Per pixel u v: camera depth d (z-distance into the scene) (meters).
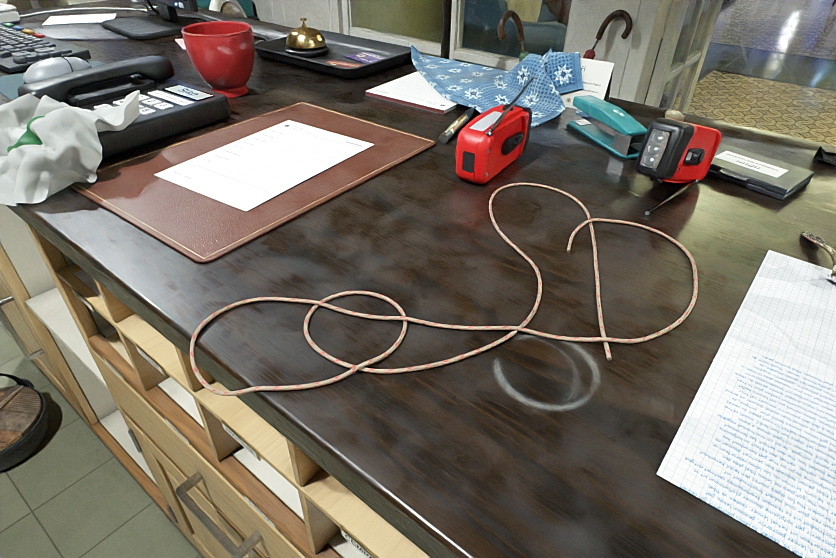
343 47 1.067
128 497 1.288
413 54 0.964
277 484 0.600
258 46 1.004
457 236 0.490
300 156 0.623
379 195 0.554
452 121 0.736
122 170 0.588
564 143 0.676
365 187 0.568
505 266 0.451
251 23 1.257
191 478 0.695
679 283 0.435
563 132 0.707
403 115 0.753
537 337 0.380
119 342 0.782
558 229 0.502
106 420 1.362
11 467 1.351
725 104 3.787
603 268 0.451
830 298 0.419
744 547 0.259
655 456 0.300
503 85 0.821
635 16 2.012
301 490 0.463
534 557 0.254
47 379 1.593
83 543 1.197
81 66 0.847
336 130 0.694
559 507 0.274
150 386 0.709
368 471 0.290
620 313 0.402
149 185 0.559
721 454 0.301
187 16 1.290
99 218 0.508
